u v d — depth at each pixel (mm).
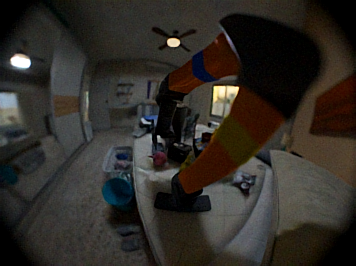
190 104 3542
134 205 478
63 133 377
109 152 855
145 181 290
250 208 127
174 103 258
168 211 178
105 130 2123
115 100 2173
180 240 79
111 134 1925
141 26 477
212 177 96
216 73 96
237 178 290
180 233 102
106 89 1761
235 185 274
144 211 163
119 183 531
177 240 79
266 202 74
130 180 788
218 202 205
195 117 723
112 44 705
